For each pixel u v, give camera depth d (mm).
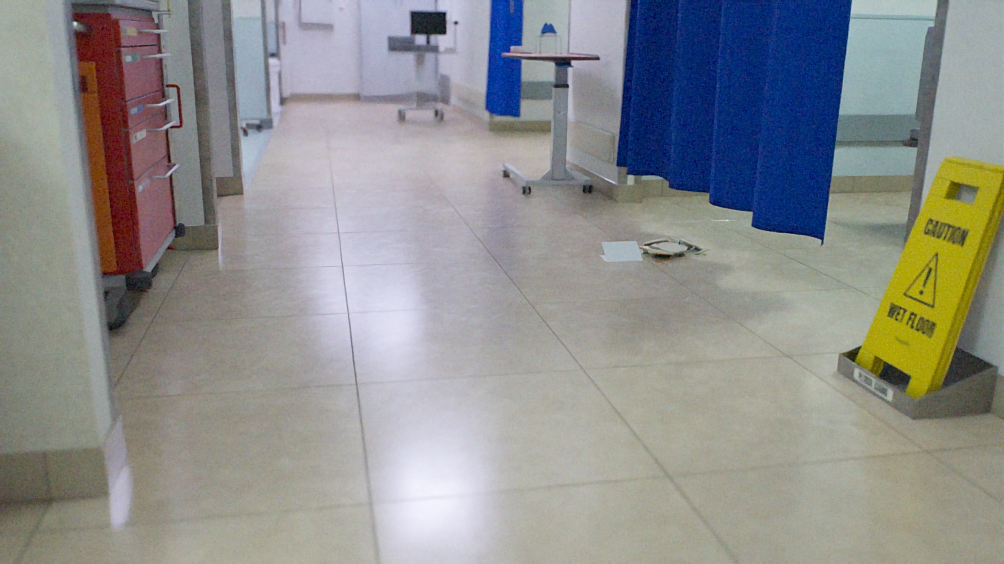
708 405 2110
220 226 3673
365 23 11114
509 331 2626
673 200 4786
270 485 1711
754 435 1952
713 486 1727
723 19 3388
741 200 3460
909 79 4999
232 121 4708
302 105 10960
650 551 1505
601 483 1735
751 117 3367
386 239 3791
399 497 1673
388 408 2074
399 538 1536
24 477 1620
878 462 1831
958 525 1591
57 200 1507
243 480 1729
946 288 2061
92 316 1633
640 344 2527
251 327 2634
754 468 1804
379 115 9693
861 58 4904
